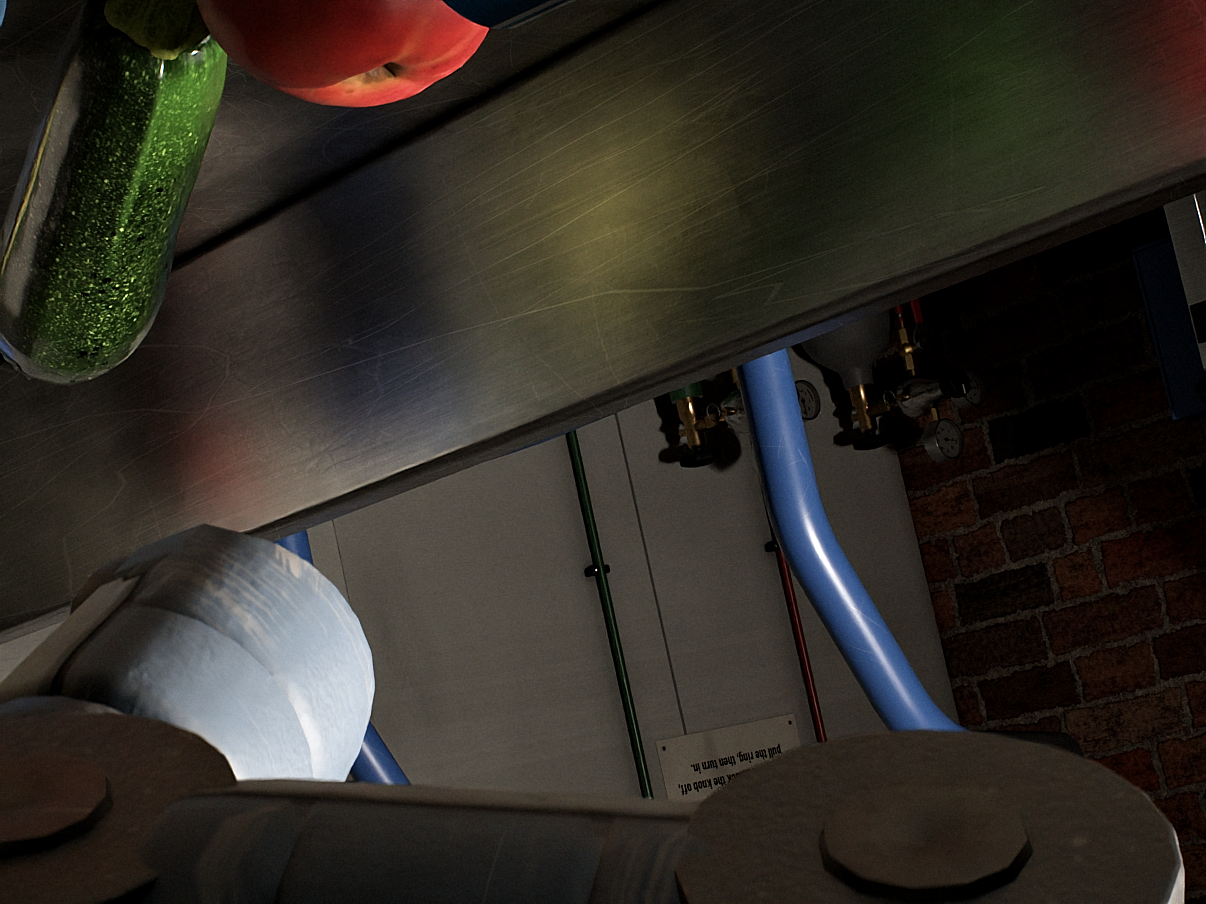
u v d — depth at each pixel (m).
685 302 0.707
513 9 0.478
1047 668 3.878
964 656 3.992
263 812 0.095
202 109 0.599
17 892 0.092
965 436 3.959
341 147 0.786
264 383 0.850
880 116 0.652
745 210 0.688
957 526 3.983
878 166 0.653
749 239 0.687
